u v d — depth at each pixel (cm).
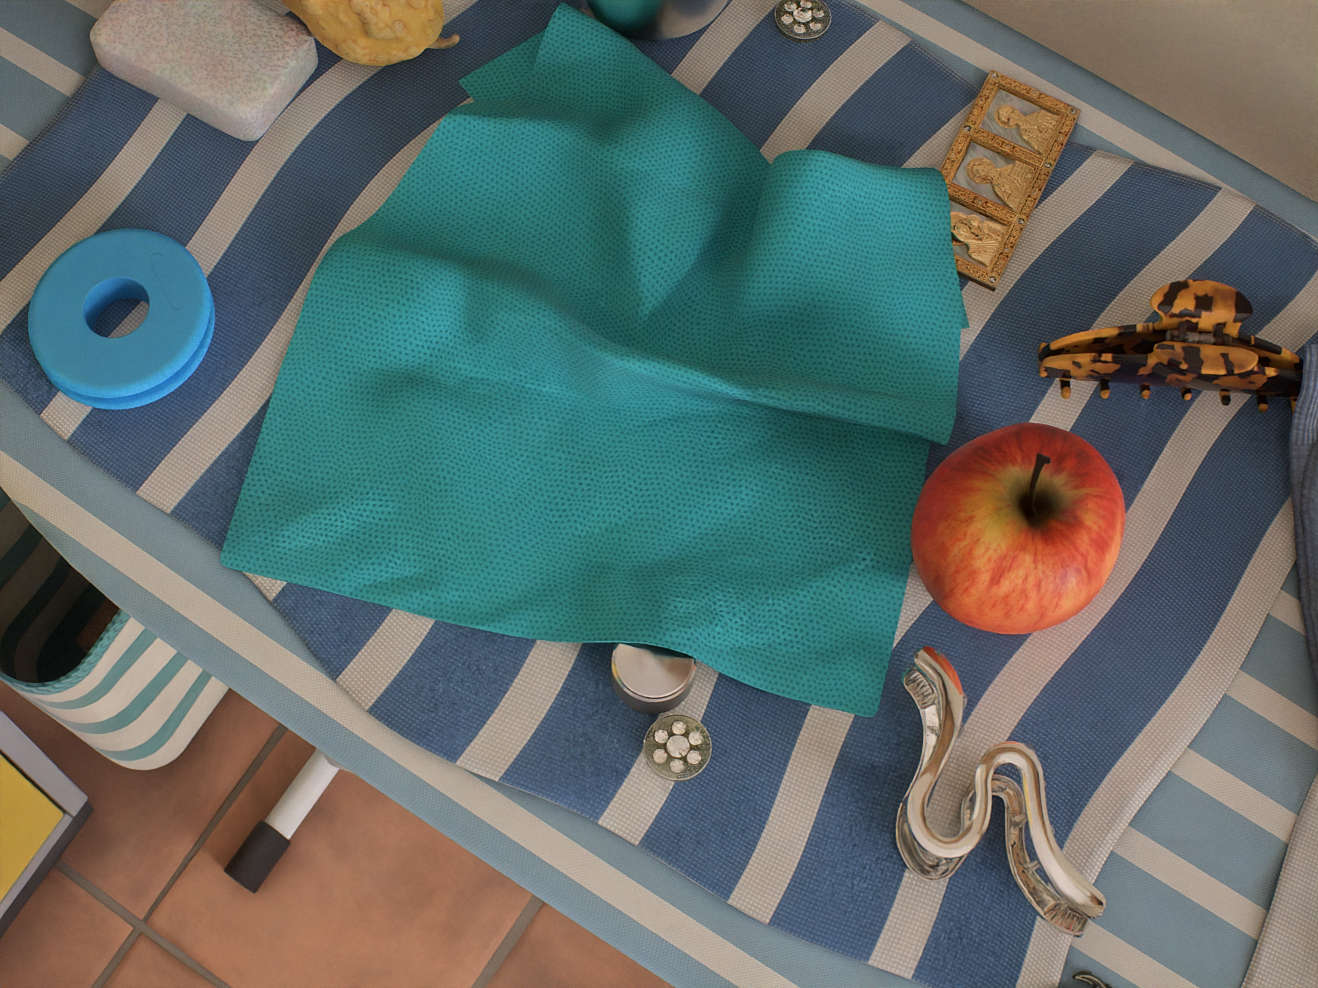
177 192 72.6
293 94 73.5
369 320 69.7
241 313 70.6
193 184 72.7
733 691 65.7
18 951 146.3
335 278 70.0
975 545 61.6
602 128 71.6
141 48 72.2
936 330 70.7
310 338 70.0
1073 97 75.5
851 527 67.9
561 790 63.9
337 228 72.1
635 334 70.0
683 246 69.9
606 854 63.5
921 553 63.6
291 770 153.0
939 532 62.5
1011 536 61.4
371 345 69.8
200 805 151.5
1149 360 67.4
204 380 69.5
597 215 71.0
